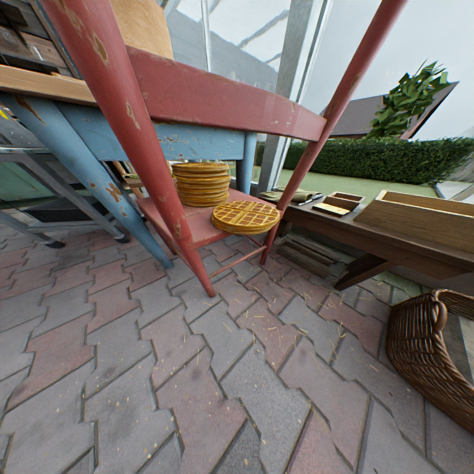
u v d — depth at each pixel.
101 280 0.592
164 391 0.327
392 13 0.145
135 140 0.101
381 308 0.521
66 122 0.225
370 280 0.636
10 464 0.247
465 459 0.264
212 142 0.401
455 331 0.385
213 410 0.305
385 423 0.296
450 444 0.277
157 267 0.672
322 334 0.439
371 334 0.444
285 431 0.284
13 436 0.271
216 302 0.522
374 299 0.553
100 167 0.285
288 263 0.717
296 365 0.373
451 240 0.303
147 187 0.138
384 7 0.144
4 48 1.007
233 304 0.517
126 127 0.094
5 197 1.134
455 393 0.262
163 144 0.330
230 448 0.267
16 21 0.972
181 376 0.349
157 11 0.392
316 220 0.488
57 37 1.086
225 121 0.126
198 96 0.105
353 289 0.590
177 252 0.563
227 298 0.537
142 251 0.766
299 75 0.528
